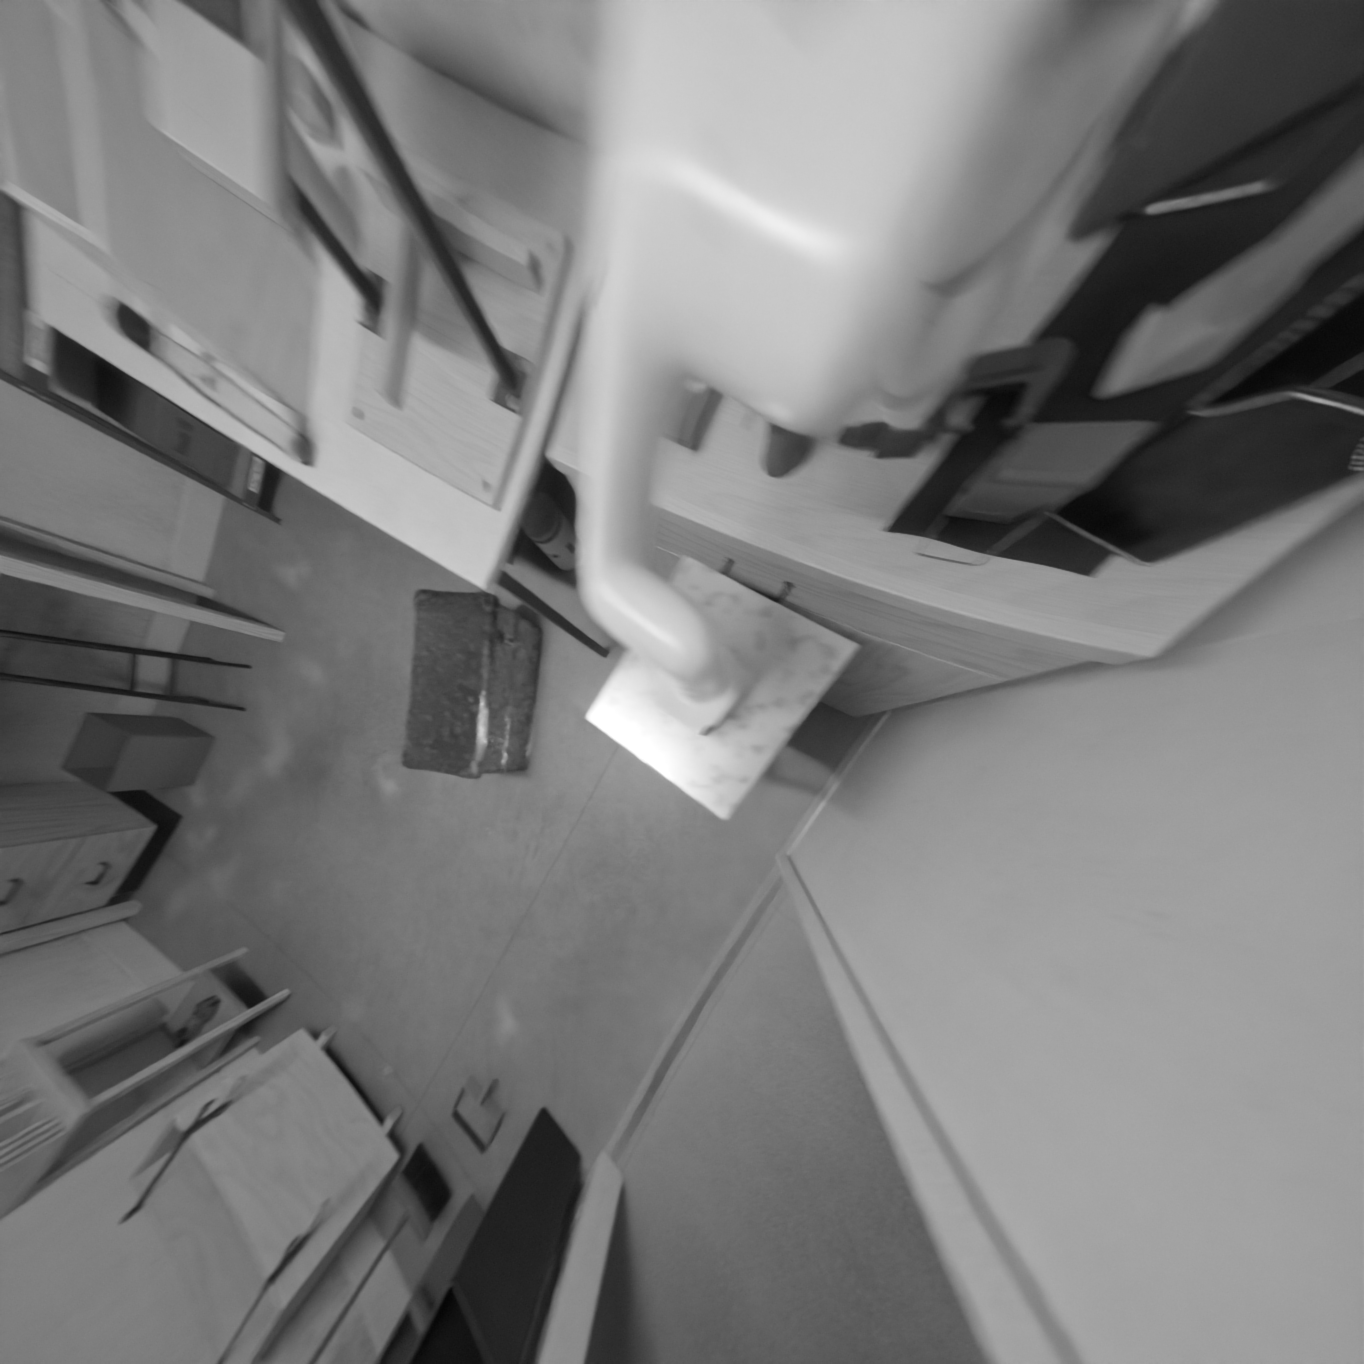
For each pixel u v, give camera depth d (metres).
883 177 0.141
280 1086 1.844
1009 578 0.436
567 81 0.670
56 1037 1.827
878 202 0.143
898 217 0.143
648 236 0.181
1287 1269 0.264
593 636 1.565
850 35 0.140
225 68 0.552
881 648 0.638
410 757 1.435
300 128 0.871
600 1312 1.557
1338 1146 0.266
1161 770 0.414
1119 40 0.188
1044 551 0.429
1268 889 0.323
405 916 1.907
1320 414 0.312
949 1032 0.432
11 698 2.154
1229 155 0.408
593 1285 1.310
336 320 0.879
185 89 0.571
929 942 0.509
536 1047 1.661
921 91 0.136
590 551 0.297
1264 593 0.469
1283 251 0.363
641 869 1.501
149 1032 2.100
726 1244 1.412
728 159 0.158
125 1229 1.746
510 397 0.725
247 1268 1.679
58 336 1.852
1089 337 0.429
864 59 0.139
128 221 0.746
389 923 1.938
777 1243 1.361
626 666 0.609
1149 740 0.441
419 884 1.882
